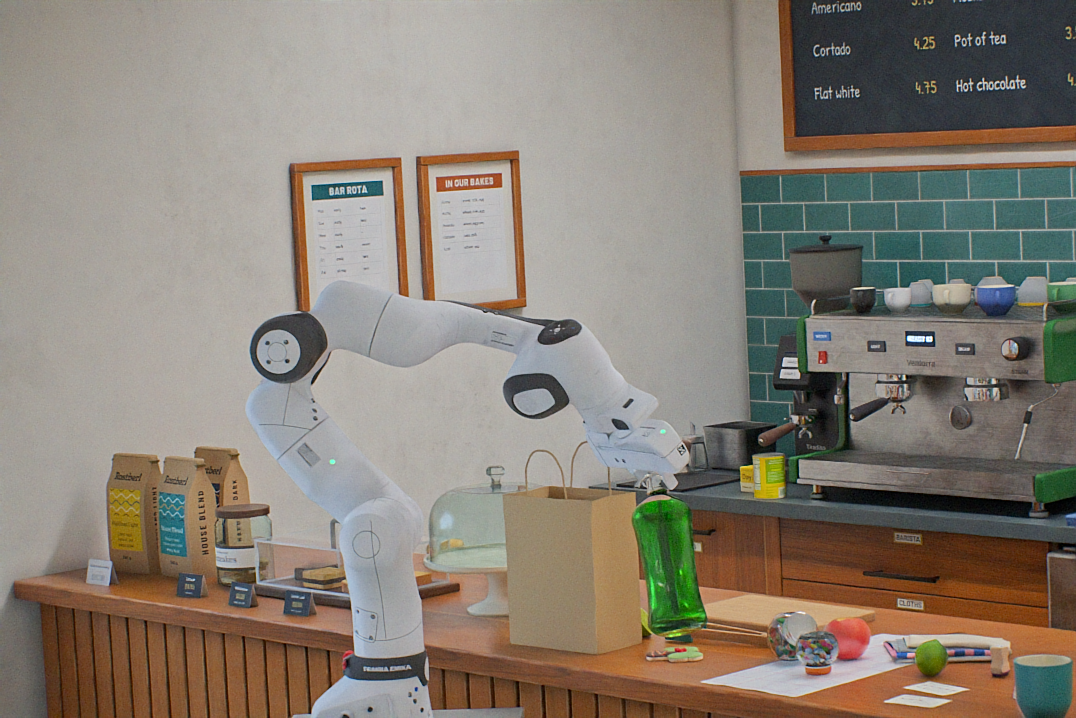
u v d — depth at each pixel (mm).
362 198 6195
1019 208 6476
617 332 6813
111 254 5725
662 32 6894
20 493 5585
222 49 5914
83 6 5656
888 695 4074
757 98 7044
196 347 5890
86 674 5494
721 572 6486
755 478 6370
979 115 6524
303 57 6074
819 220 6924
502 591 4924
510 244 6529
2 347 5543
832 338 6257
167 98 5815
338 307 4191
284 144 6044
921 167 6669
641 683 4293
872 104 6754
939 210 6648
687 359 6999
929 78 6620
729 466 6884
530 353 4157
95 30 5679
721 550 6479
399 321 4180
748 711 4134
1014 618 5878
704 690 4197
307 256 6087
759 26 7015
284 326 4153
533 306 6603
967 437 6188
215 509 5372
